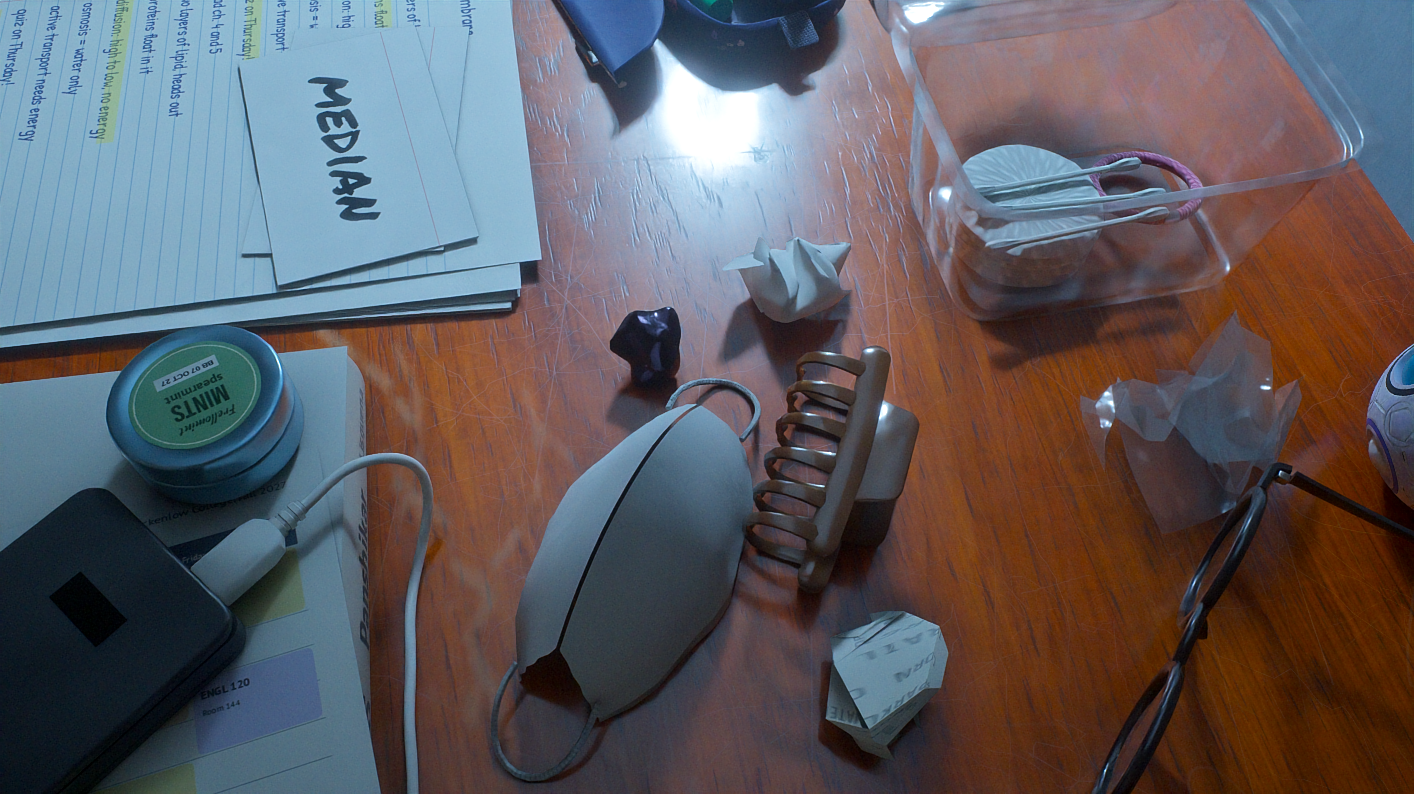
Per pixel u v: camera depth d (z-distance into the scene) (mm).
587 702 347
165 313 418
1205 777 338
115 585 313
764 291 416
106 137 463
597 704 333
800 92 491
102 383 368
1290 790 336
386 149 459
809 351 418
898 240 447
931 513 383
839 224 451
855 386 370
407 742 336
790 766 338
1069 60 504
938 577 371
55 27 498
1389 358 421
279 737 308
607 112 482
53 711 294
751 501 377
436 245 432
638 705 347
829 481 351
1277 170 471
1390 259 446
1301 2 629
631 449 347
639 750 340
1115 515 384
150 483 337
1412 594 371
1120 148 476
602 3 506
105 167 454
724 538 355
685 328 423
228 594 318
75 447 355
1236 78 500
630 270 437
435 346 417
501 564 371
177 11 505
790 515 380
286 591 330
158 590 312
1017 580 371
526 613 347
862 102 488
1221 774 339
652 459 334
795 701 348
